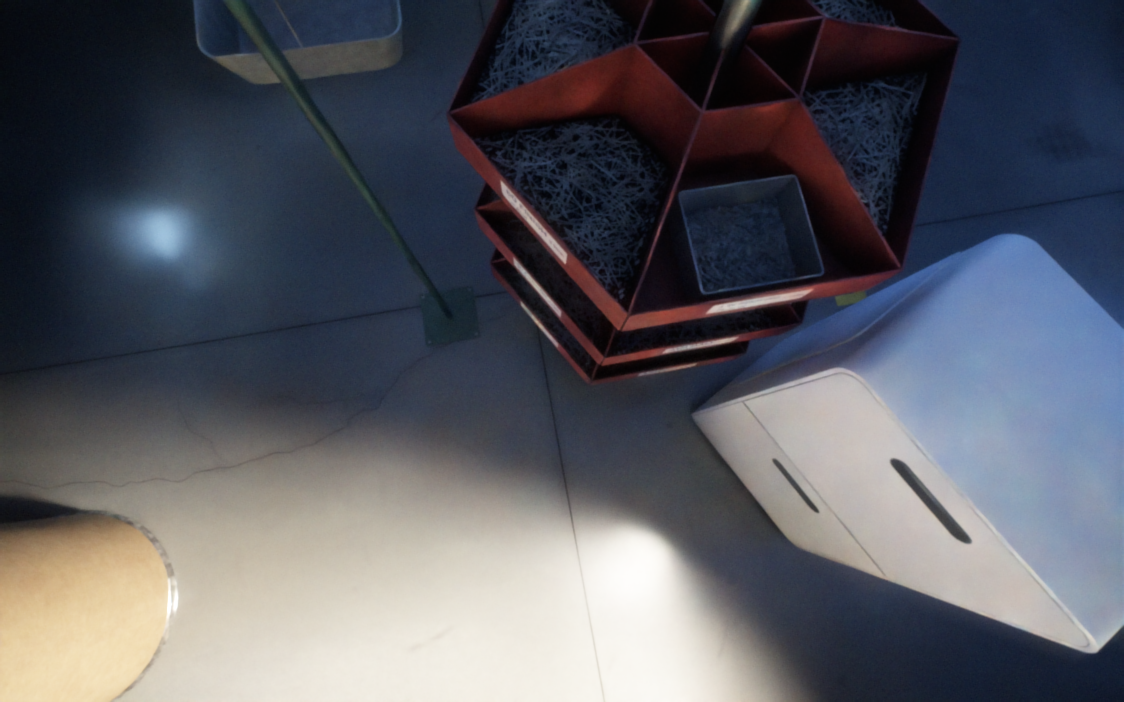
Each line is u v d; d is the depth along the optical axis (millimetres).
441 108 1761
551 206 744
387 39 687
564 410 1584
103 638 1227
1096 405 729
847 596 1509
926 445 711
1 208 1647
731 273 752
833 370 776
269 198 1682
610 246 731
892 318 795
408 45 1802
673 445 1574
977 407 723
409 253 1115
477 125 749
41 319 1586
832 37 703
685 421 1589
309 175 1701
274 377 1575
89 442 1524
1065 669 1492
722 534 1530
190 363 1575
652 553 1514
